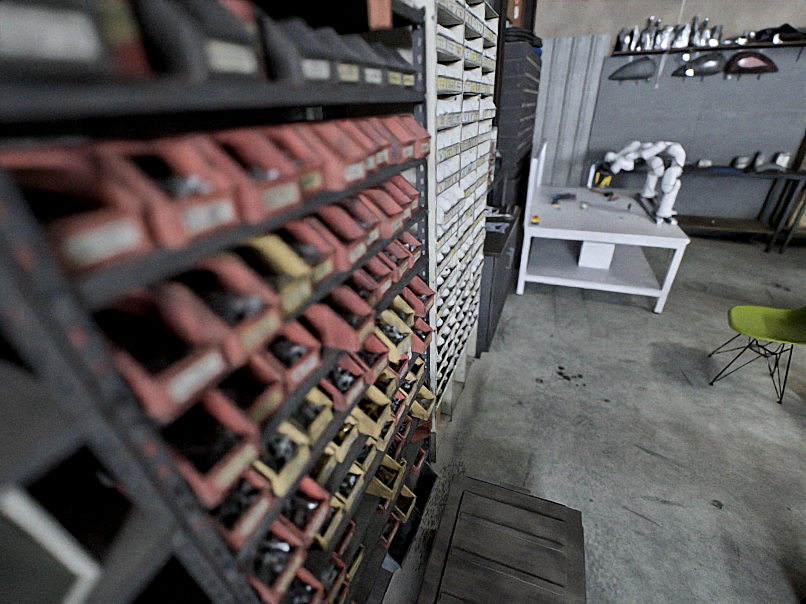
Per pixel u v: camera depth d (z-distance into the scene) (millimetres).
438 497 1725
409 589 1393
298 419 728
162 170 440
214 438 502
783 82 3805
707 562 1418
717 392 2241
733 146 4238
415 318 1137
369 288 859
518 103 2907
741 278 3613
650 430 2011
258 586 573
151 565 397
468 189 1562
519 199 3951
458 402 2273
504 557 1156
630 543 1500
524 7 4009
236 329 421
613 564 1434
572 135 4897
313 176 550
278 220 501
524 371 2506
